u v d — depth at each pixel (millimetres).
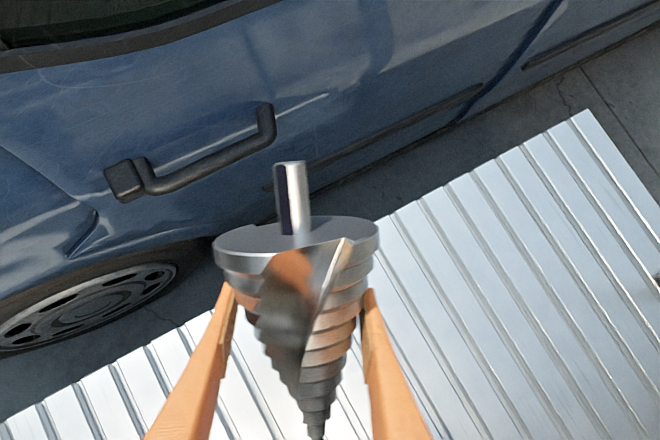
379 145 1067
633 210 543
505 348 487
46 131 490
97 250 718
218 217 871
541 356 488
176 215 761
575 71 1626
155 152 582
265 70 573
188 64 512
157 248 909
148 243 791
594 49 1272
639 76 1643
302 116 682
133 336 1294
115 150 552
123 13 471
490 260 522
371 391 145
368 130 876
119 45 451
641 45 1676
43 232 617
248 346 466
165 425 116
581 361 490
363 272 148
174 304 1324
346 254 140
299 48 573
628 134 1588
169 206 723
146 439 113
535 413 474
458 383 480
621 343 504
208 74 536
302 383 159
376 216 1437
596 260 532
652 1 1043
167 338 462
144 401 446
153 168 602
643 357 497
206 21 478
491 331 490
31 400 1234
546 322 498
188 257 1066
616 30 1166
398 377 136
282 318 151
